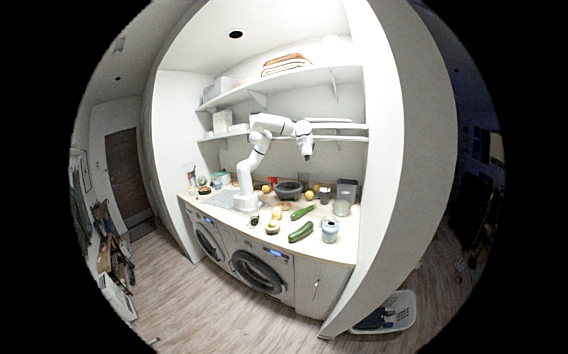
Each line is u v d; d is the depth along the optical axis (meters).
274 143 1.167
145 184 1.840
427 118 0.114
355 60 0.671
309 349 0.389
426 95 0.102
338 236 0.554
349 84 0.761
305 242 0.542
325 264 0.455
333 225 0.510
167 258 1.150
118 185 1.201
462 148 1.787
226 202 0.921
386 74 0.168
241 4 0.298
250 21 0.488
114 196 1.084
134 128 1.441
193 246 1.239
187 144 1.167
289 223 0.684
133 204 1.542
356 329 0.482
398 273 0.184
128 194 1.439
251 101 1.157
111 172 1.023
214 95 0.994
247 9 0.358
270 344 0.450
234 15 0.388
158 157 0.889
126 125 1.225
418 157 0.138
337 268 0.435
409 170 0.150
